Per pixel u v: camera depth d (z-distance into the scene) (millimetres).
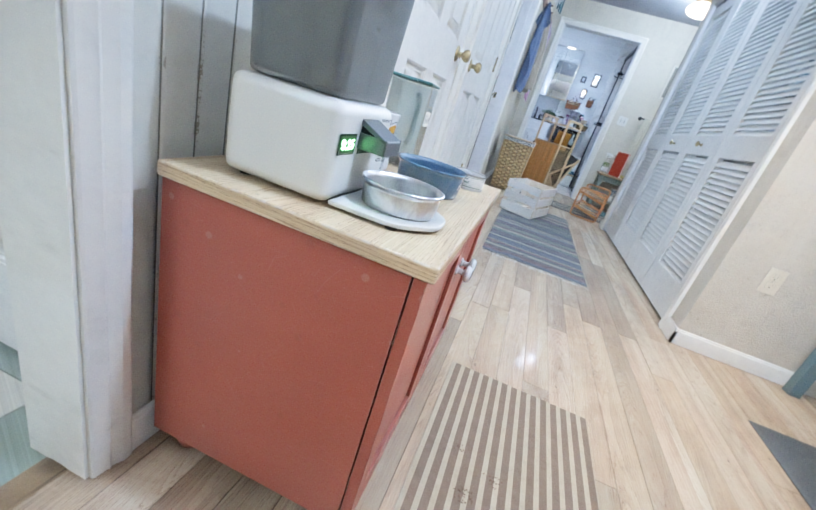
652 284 2427
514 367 1331
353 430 581
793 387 1737
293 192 557
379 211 552
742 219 1732
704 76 3026
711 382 1648
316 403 586
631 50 6340
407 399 894
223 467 744
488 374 1253
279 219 496
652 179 3290
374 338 520
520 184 3550
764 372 1833
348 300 514
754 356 1836
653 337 1910
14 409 732
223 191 508
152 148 549
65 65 418
